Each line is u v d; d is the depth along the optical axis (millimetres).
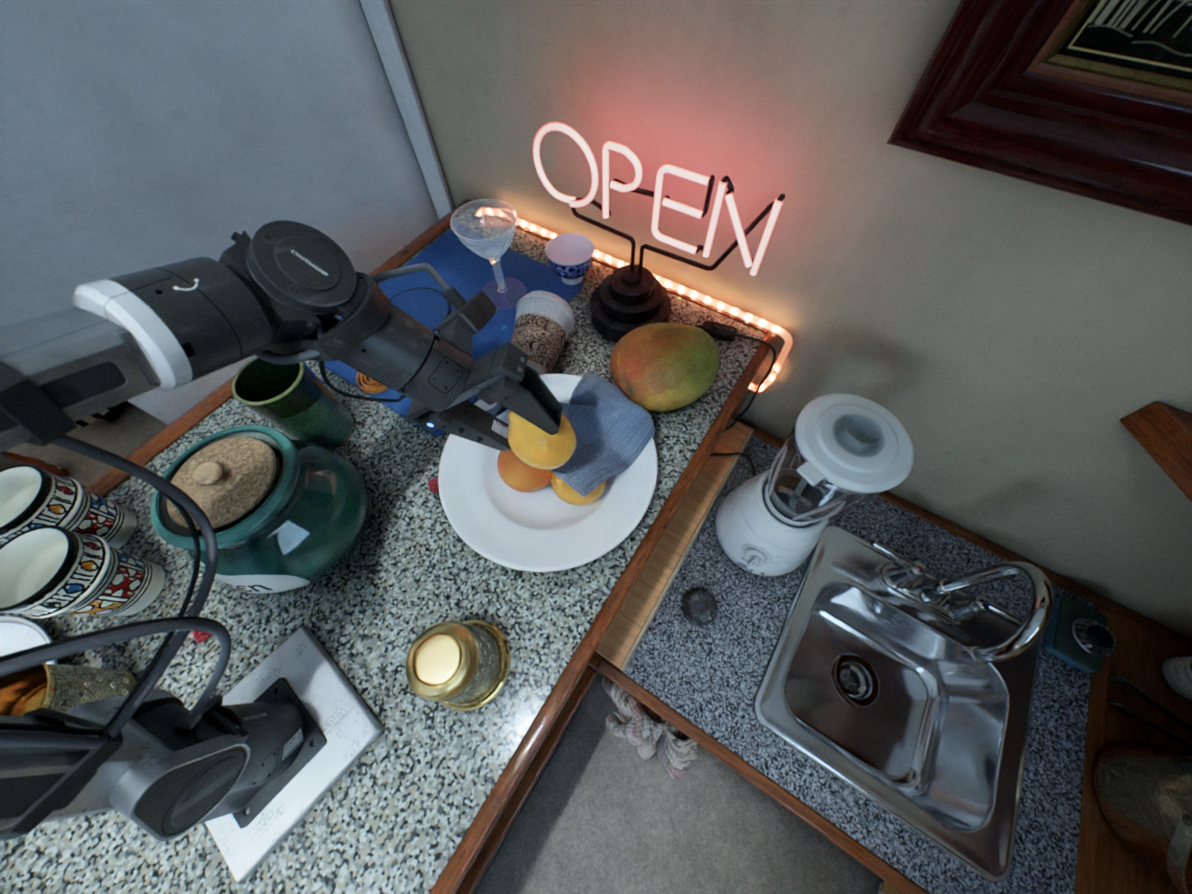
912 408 698
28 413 182
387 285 783
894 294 581
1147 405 515
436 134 823
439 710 461
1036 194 433
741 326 729
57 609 434
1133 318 463
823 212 553
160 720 328
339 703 452
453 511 528
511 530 527
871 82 438
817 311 662
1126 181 349
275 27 669
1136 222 410
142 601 507
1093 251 441
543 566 492
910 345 621
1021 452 651
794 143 514
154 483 261
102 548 464
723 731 678
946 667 797
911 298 572
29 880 399
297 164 810
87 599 453
